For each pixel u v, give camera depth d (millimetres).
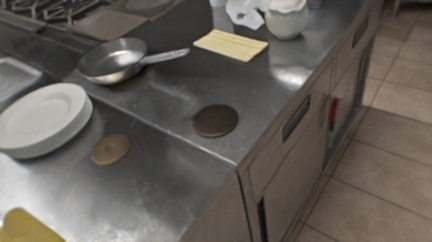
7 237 596
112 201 626
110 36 1223
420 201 1393
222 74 898
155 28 1223
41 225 590
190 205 586
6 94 955
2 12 1714
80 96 838
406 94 1915
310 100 887
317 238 1354
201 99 827
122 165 696
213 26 1145
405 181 1479
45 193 674
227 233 709
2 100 927
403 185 1465
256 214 843
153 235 554
